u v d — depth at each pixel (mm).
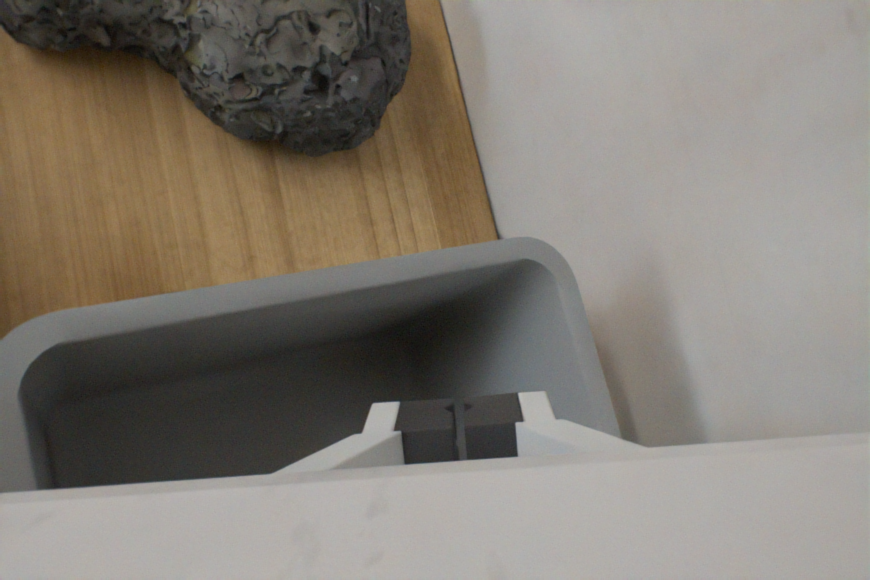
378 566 63
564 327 210
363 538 68
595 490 72
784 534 62
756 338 223
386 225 303
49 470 202
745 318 226
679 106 236
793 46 200
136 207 259
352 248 293
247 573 64
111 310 154
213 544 69
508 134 316
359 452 108
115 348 168
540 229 306
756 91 212
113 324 154
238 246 273
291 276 174
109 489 84
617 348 276
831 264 200
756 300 222
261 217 279
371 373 281
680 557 60
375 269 184
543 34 288
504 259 203
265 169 284
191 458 245
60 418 229
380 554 65
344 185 298
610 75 260
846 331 199
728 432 237
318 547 67
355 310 210
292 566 64
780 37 203
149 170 264
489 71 322
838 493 68
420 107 323
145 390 242
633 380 271
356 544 67
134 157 262
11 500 83
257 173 282
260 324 190
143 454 239
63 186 250
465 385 258
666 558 60
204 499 78
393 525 69
